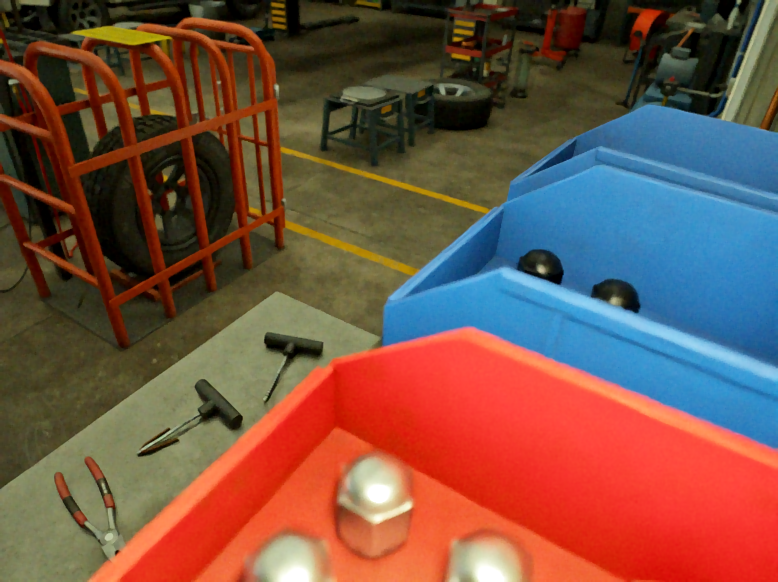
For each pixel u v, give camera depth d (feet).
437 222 10.630
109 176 6.944
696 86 11.249
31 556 1.916
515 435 0.520
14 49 8.726
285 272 8.909
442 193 11.764
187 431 2.441
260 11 32.751
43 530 2.003
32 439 5.880
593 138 1.325
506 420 0.517
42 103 5.264
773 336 0.829
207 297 8.237
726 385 0.502
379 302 8.347
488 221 0.949
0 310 7.718
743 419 0.508
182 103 6.618
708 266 0.838
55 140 5.448
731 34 15.901
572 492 0.516
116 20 28.548
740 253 0.801
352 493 0.496
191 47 8.594
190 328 7.613
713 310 0.866
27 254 7.525
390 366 0.572
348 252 9.528
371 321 7.949
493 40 18.734
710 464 0.416
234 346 2.935
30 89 5.229
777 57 3.583
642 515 0.481
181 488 2.197
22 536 1.976
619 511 0.494
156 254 7.112
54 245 8.038
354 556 0.549
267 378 2.748
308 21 27.933
